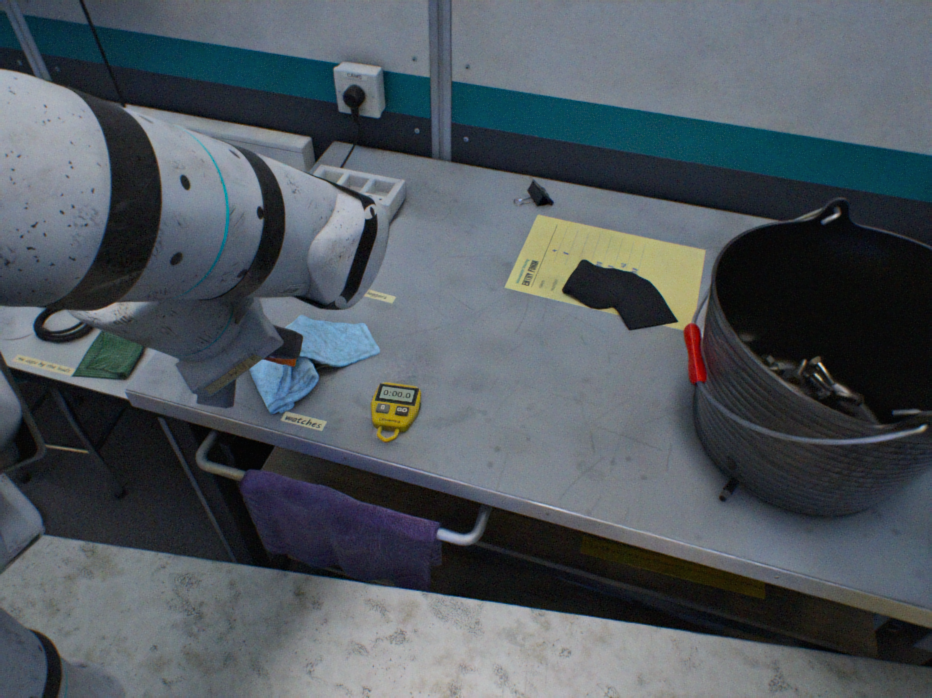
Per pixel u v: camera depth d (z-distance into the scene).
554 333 1.016
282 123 1.402
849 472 0.701
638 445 0.879
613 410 0.918
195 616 0.842
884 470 0.687
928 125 1.042
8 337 1.216
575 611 1.438
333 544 0.957
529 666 0.807
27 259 0.284
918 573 0.765
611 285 1.080
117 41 1.380
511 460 0.861
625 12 1.057
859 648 1.081
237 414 0.905
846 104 1.055
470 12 1.127
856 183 1.137
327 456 0.892
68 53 1.439
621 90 1.144
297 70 1.303
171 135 0.355
